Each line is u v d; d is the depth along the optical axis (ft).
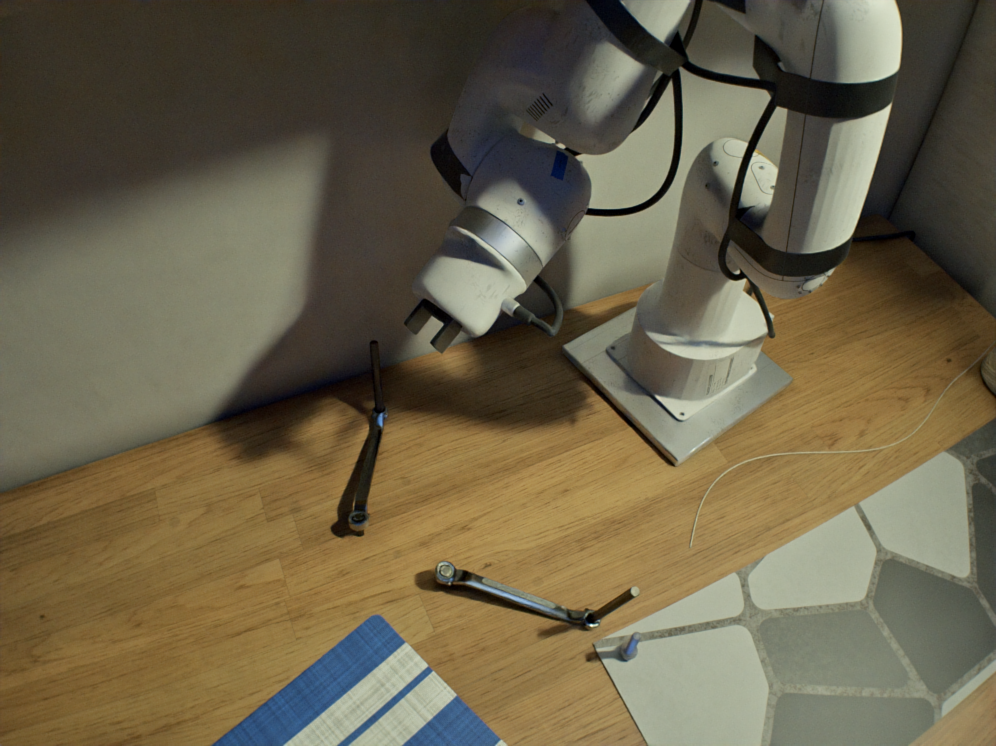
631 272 2.835
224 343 2.172
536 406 2.472
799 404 2.506
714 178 1.866
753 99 2.415
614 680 1.833
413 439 2.363
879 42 1.190
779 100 1.340
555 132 1.579
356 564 2.052
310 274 2.136
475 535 2.132
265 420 2.394
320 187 1.931
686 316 2.236
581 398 2.501
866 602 1.979
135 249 1.793
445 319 1.706
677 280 2.179
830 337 2.742
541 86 1.509
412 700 1.783
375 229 2.125
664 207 2.635
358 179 1.969
